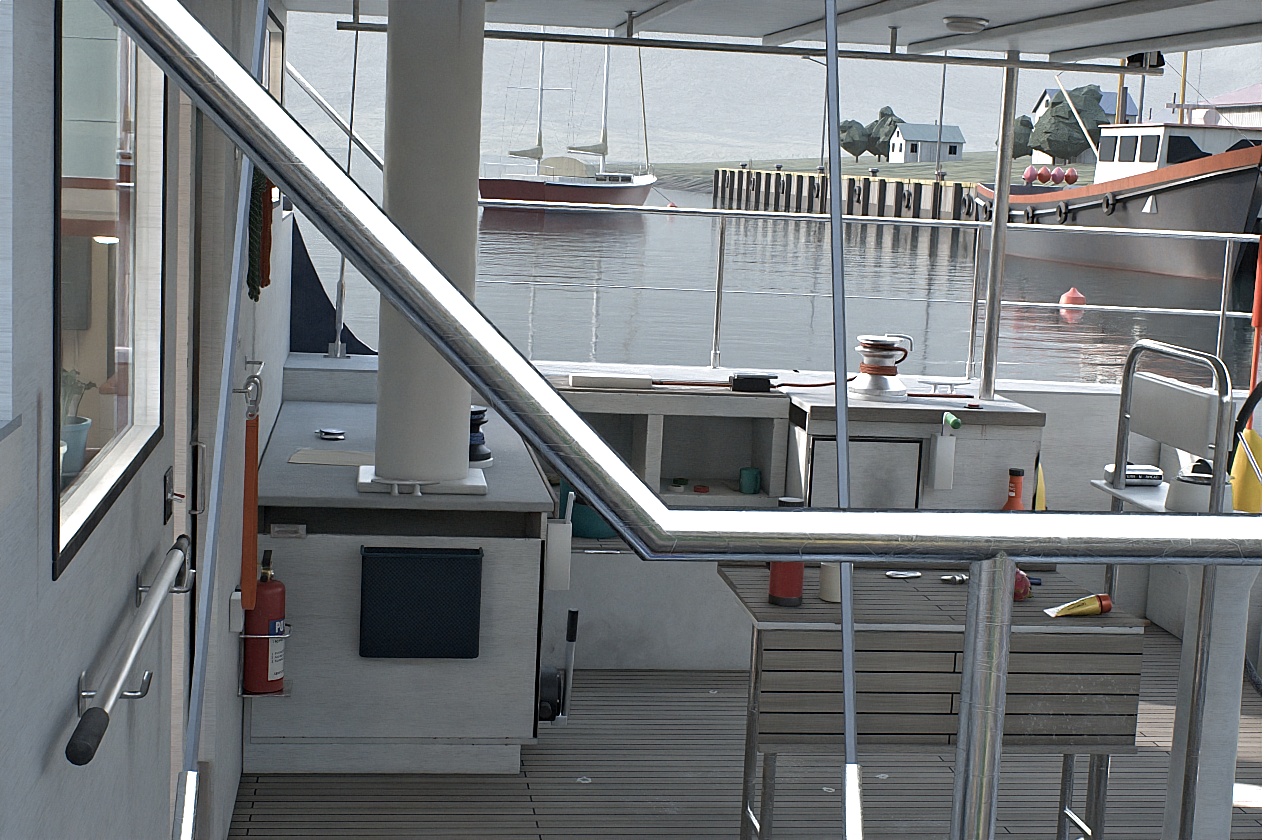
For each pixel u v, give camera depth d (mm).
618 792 5383
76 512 2306
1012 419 6936
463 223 5418
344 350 7674
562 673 6595
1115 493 4962
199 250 7475
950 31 6318
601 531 6746
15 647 1834
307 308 7783
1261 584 7007
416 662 5413
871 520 1046
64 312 7485
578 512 6739
